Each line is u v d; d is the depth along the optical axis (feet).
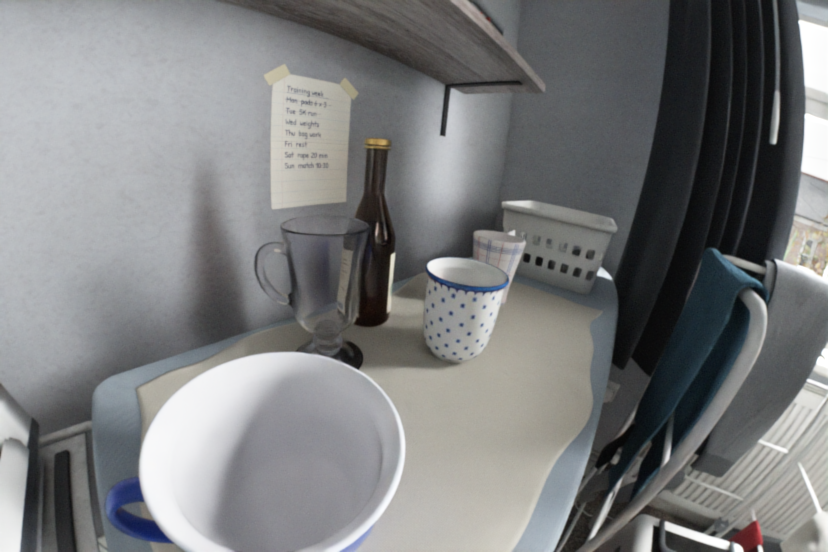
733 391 0.509
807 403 1.153
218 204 1.158
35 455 0.313
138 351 0.999
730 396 0.515
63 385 0.721
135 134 0.794
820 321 0.856
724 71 1.188
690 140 1.480
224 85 0.994
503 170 3.309
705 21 1.110
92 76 0.587
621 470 1.072
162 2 0.655
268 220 1.380
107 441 0.455
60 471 0.343
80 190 0.689
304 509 0.451
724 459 1.271
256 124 1.171
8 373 0.517
